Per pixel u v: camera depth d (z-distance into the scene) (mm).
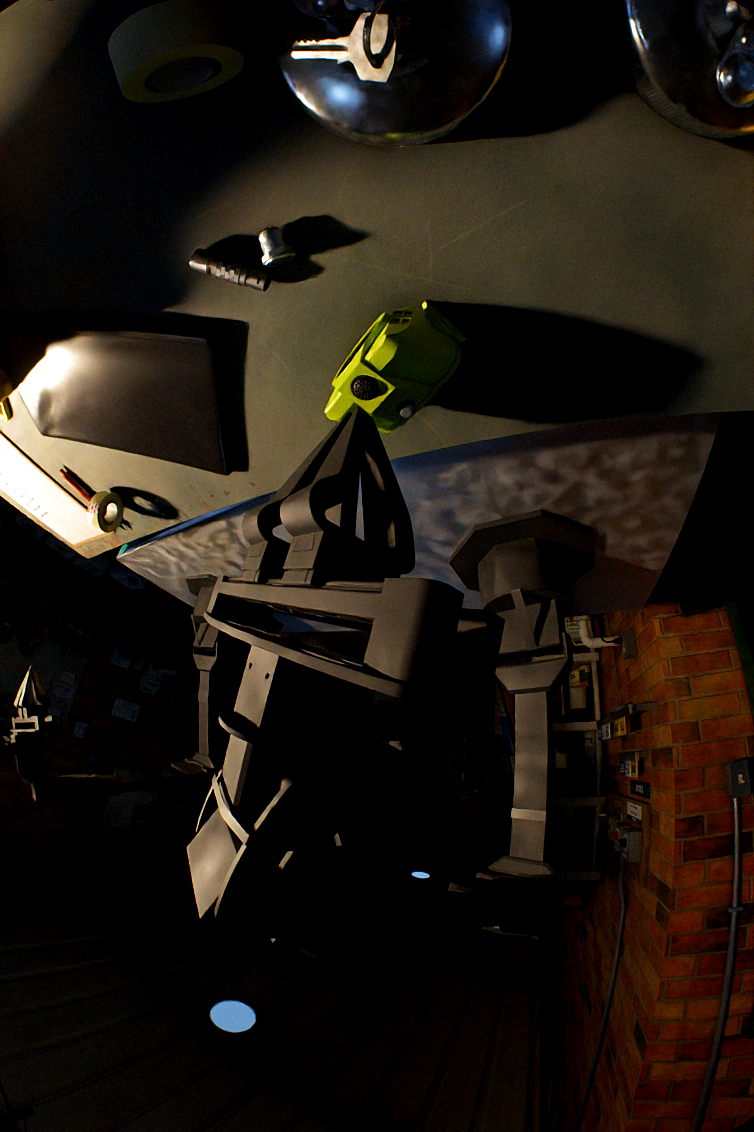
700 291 95
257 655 117
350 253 132
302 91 51
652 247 89
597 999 539
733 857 411
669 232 79
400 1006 1290
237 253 131
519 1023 995
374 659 67
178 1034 657
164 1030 643
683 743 677
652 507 304
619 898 763
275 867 90
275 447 268
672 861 510
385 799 6337
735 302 89
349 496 111
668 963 327
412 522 411
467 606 595
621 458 264
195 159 81
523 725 330
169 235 116
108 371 191
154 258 127
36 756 311
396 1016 1176
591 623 1835
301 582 98
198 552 574
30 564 1820
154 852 2230
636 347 139
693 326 113
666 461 248
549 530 365
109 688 2343
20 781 1397
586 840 1500
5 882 950
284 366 200
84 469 317
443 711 158
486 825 5227
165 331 164
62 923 1108
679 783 622
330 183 98
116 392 210
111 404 222
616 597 486
